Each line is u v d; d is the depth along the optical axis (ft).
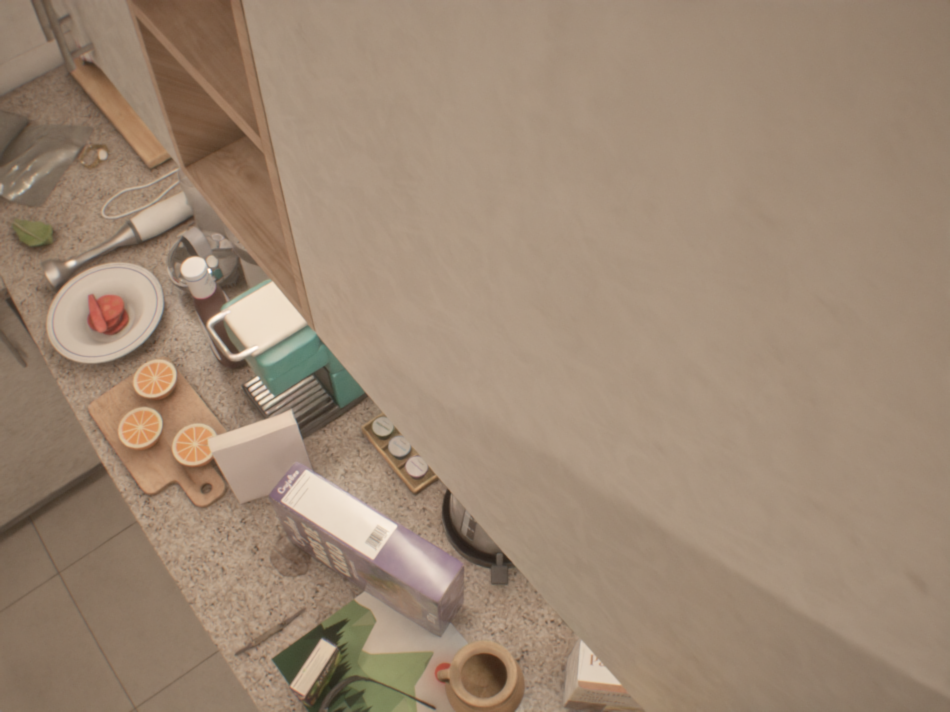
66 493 7.398
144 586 6.965
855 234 0.756
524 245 1.290
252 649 3.907
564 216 1.153
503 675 3.863
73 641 6.655
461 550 4.154
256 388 4.603
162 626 6.784
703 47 0.780
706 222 0.922
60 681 6.458
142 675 6.544
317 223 2.081
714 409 1.112
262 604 4.032
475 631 4.005
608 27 0.871
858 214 0.740
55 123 5.883
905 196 0.685
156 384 4.509
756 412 1.038
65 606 6.817
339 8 1.344
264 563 4.148
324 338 2.684
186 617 6.840
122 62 3.016
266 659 3.884
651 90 0.874
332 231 2.018
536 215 1.212
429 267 1.647
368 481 4.419
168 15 2.381
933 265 0.699
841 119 0.697
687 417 1.179
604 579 1.816
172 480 4.333
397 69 1.303
